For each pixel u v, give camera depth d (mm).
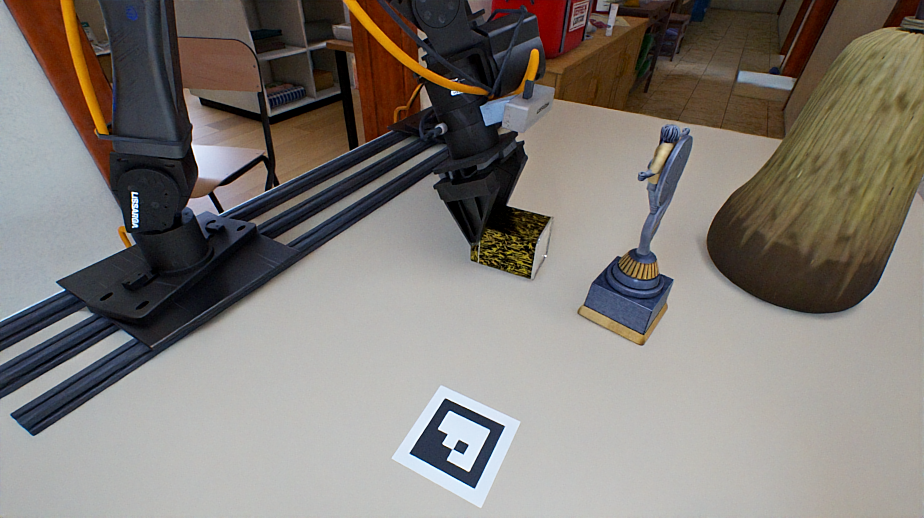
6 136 644
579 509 324
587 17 1731
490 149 471
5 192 664
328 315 483
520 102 415
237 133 3053
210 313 470
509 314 491
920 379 430
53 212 724
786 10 7372
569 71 1581
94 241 791
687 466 353
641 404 399
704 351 453
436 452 357
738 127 3398
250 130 3105
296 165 2655
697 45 6121
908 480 348
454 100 451
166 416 378
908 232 654
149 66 356
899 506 331
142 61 352
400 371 423
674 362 440
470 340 458
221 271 499
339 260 565
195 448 355
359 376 417
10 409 380
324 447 359
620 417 388
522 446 363
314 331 463
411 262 565
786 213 471
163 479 335
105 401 389
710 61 5300
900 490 341
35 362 401
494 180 470
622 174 794
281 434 367
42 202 707
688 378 424
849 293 470
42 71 655
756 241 500
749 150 902
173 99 386
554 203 701
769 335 474
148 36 344
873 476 350
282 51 3079
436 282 533
